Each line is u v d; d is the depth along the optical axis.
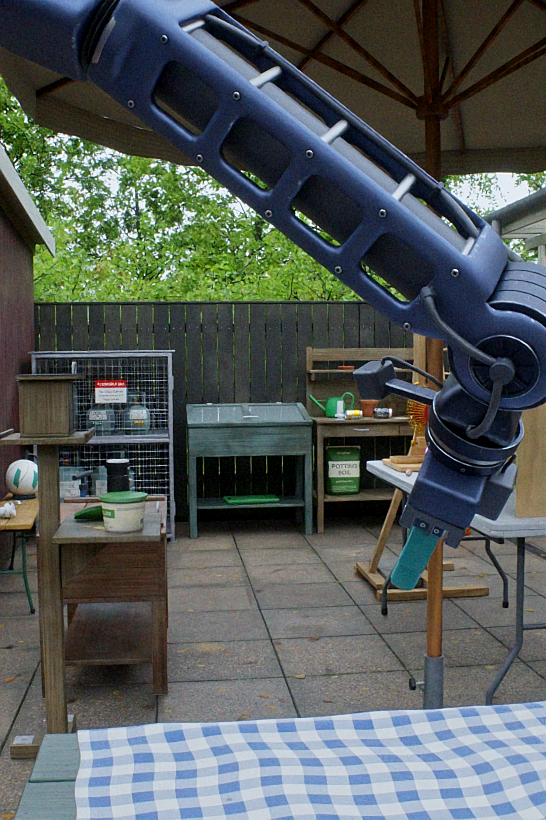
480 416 0.604
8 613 4.437
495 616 4.296
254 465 7.077
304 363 7.086
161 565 3.303
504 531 2.706
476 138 3.449
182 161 3.253
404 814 0.941
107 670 3.597
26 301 6.399
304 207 0.585
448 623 4.201
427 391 0.661
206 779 1.035
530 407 0.585
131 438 6.232
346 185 0.551
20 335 6.131
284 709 3.171
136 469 6.975
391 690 3.341
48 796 0.990
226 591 4.874
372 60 2.295
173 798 0.987
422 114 2.379
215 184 19.212
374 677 3.488
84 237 23.228
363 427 6.569
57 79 2.692
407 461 4.134
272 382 7.064
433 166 2.387
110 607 4.039
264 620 4.317
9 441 2.627
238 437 6.379
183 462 7.013
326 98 0.594
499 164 3.471
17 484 5.104
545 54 2.828
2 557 5.334
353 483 6.735
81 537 2.584
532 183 23.842
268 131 0.553
